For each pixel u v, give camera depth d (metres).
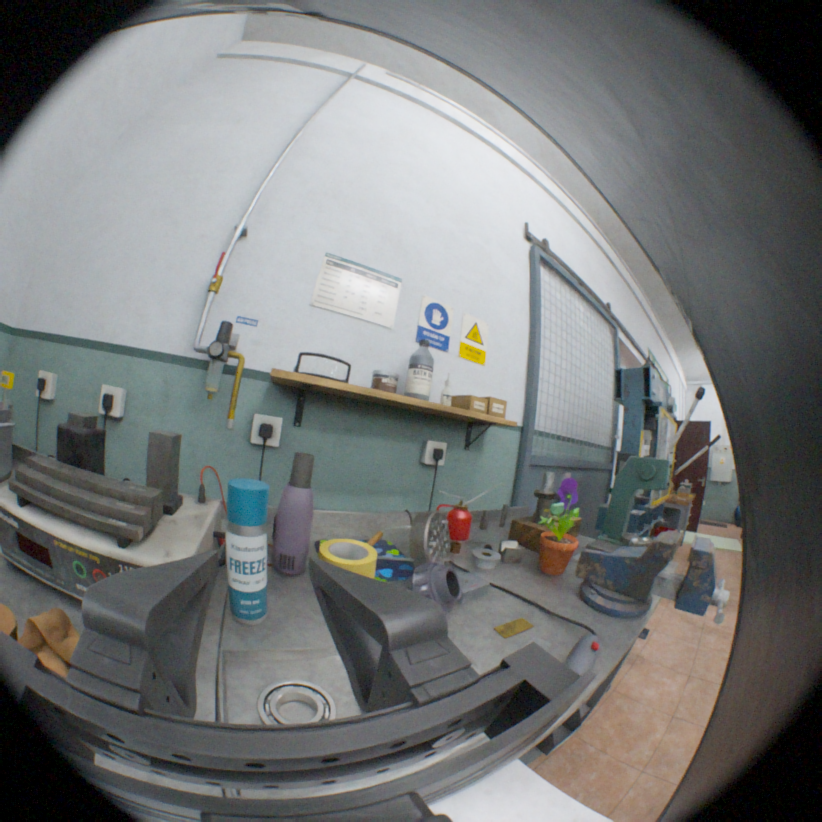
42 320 0.283
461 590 0.402
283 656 0.223
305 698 0.168
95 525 0.156
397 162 0.920
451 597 0.366
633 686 0.620
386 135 0.886
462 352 1.073
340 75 0.720
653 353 2.724
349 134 0.801
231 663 0.184
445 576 0.383
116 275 0.452
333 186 0.796
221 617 0.257
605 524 0.738
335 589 0.086
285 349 0.760
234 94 0.489
